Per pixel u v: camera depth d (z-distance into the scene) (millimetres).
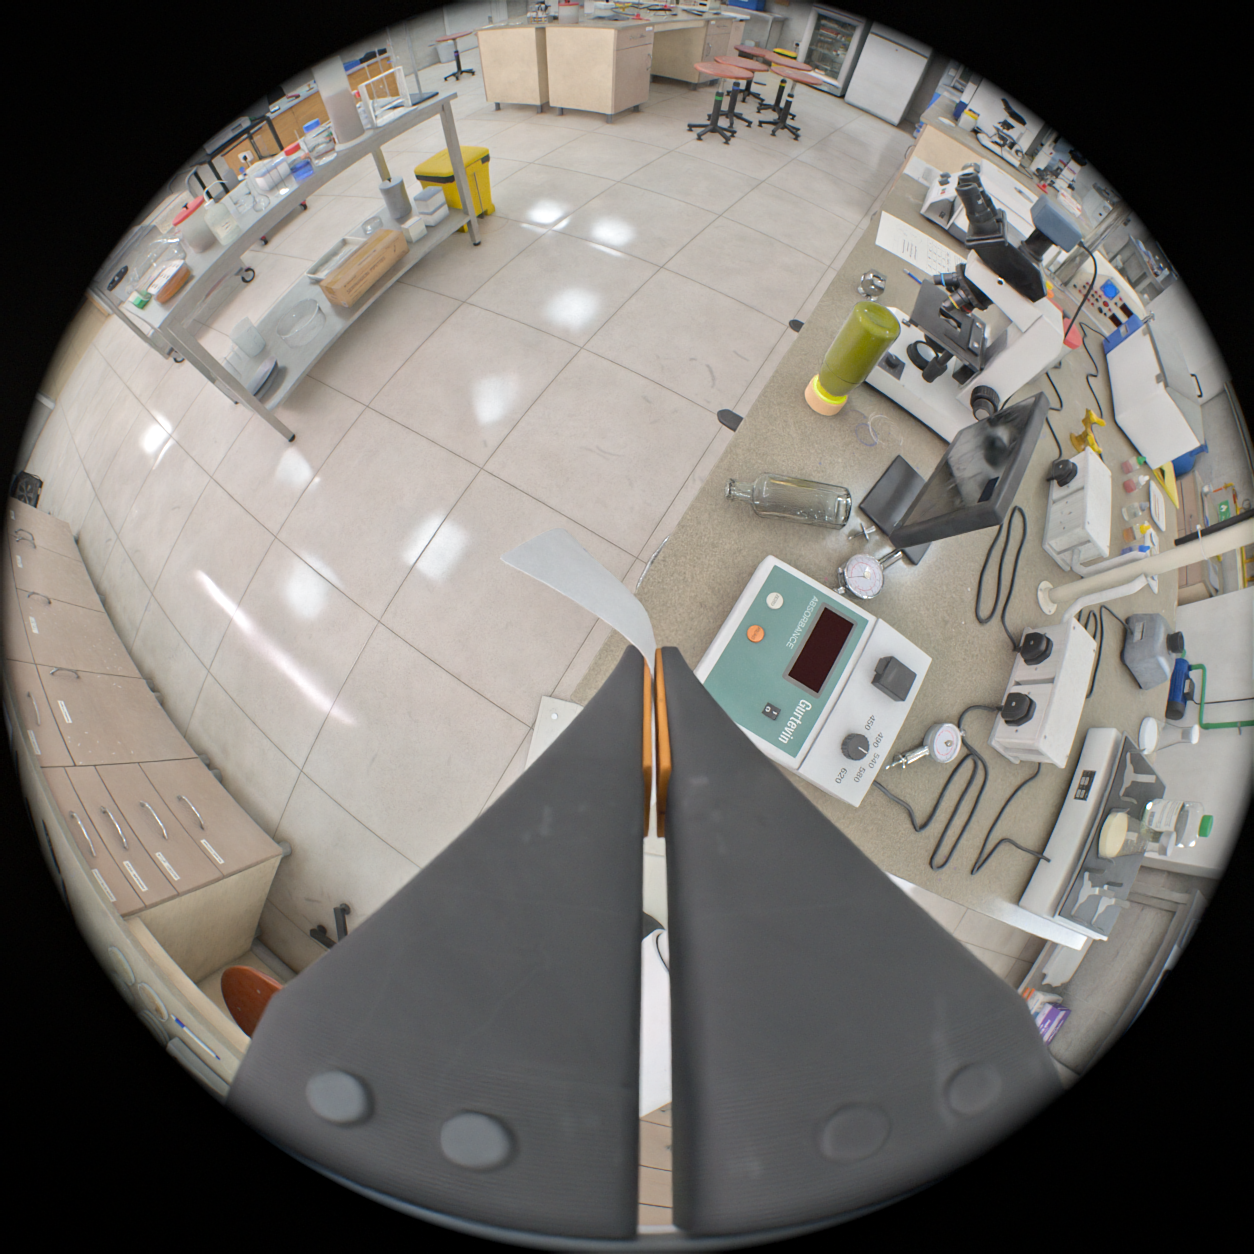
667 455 1522
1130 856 439
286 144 1440
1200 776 830
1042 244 288
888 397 635
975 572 607
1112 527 654
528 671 1387
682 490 1504
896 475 610
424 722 1344
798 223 1811
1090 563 632
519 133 1909
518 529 1455
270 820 1243
